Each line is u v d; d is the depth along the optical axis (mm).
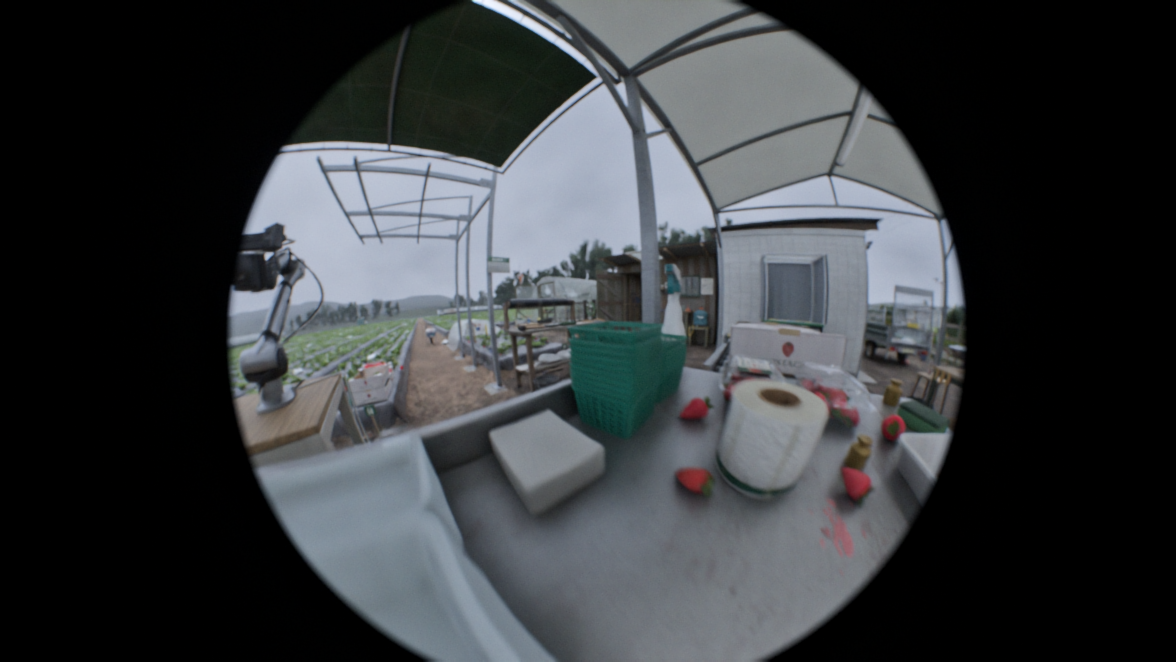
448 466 171
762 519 98
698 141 900
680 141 852
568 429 219
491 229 2116
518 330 2155
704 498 139
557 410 296
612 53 320
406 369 2554
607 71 395
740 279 2801
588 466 171
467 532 102
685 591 61
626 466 197
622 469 193
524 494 135
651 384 269
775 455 113
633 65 404
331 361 2116
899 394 123
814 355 342
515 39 204
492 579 68
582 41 229
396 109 299
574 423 289
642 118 492
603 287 5542
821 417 99
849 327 1659
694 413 270
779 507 102
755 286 2653
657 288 608
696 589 60
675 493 152
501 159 948
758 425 127
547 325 2320
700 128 780
